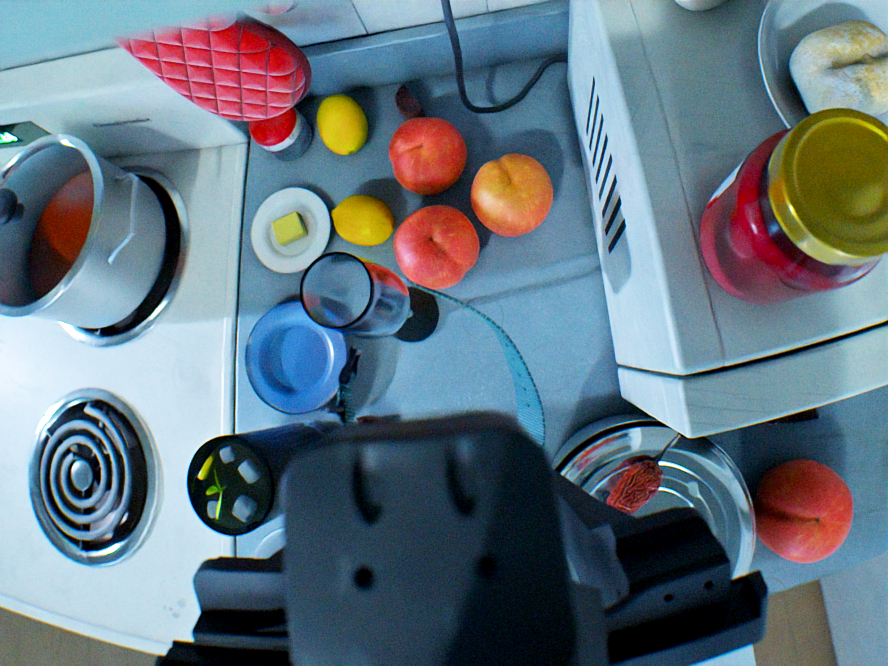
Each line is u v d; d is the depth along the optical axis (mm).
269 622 89
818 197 156
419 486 66
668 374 250
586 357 425
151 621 293
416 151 512
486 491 66
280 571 96
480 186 485
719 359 207
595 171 441
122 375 459
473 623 52
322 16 560
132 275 476
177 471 392
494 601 54
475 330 458
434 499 65
